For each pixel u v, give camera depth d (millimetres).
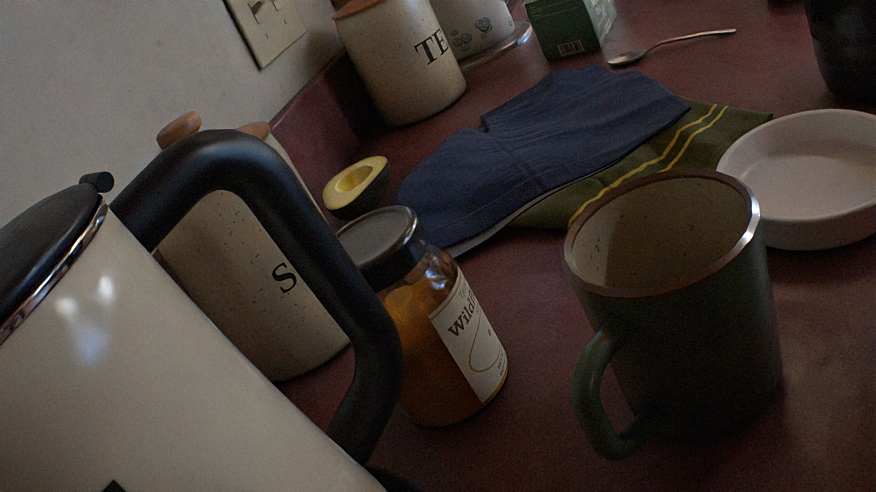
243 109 631
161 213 213
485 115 710
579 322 392
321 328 438
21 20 378
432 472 335
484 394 351
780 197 406
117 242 180
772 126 439
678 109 516
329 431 288
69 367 145
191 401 179
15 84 371
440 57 765
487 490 312
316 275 273
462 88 799
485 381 350
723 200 290
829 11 437
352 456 283
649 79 584
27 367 136
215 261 392
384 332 297
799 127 438
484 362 349
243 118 628
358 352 300
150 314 178
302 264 270
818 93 503
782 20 651
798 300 337
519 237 493
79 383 147
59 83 413
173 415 171
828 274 343
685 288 237
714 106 531
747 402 277
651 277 328
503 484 312
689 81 606
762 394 281
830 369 292
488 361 352
